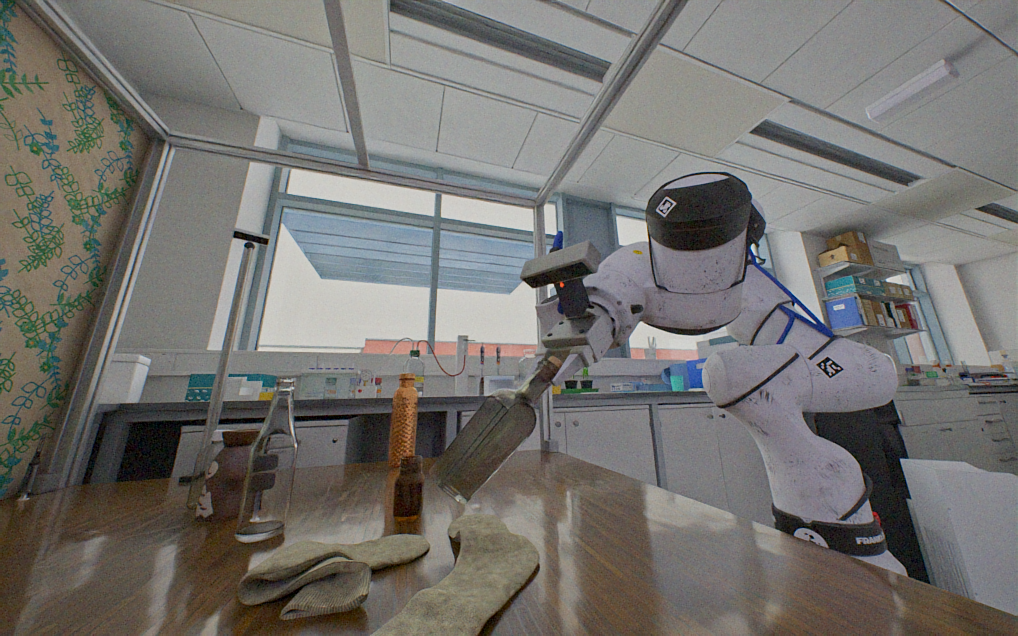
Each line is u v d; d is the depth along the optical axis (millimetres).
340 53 803
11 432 695
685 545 415
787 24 1654
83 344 832
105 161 860
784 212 3409
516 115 2158
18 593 340
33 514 587
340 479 795
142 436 1553
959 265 5001
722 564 368
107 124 859
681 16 1609
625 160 2598
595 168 2682
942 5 1588
